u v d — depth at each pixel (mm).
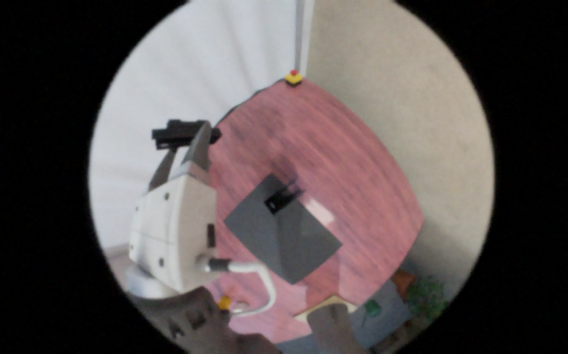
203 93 249
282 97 425
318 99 426
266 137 393
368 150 391
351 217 352
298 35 222
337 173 375
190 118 278
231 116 410
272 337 222
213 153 384
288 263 326
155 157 228
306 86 439
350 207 358
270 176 372
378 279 300
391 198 362
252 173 373
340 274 316
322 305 275
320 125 403
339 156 385
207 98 279
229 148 387
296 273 319
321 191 366
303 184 369
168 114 189
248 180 369
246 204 357
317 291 303
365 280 304
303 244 338
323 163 380
